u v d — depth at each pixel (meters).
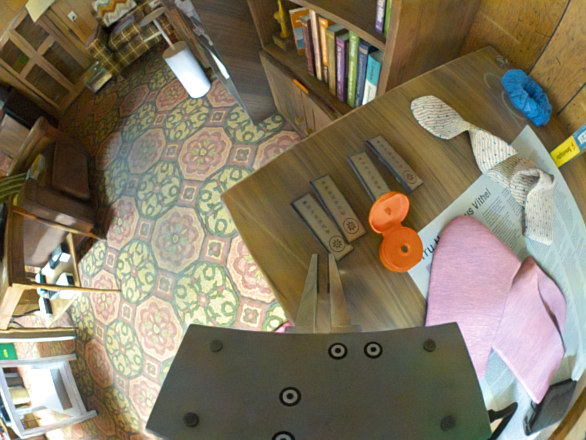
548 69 0.172
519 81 0.200
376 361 0.079
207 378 0.079
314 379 0.077
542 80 0.202
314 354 0.087
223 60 0.750
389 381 0.071
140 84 1.556
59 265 0.908
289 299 0.222
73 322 1.125
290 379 0.078
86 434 0.885
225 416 0.065
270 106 1.117
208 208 1.113
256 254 0.239
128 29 1.256
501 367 0.156
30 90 1.274
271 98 1.071
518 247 0.185
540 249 0.175
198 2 0.491
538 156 0.198
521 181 0.191
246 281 0.994
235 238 1.050
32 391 1.070
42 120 0.884
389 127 0.248
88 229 1.152
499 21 0.207
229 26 0.631
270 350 0.091
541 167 0.194
